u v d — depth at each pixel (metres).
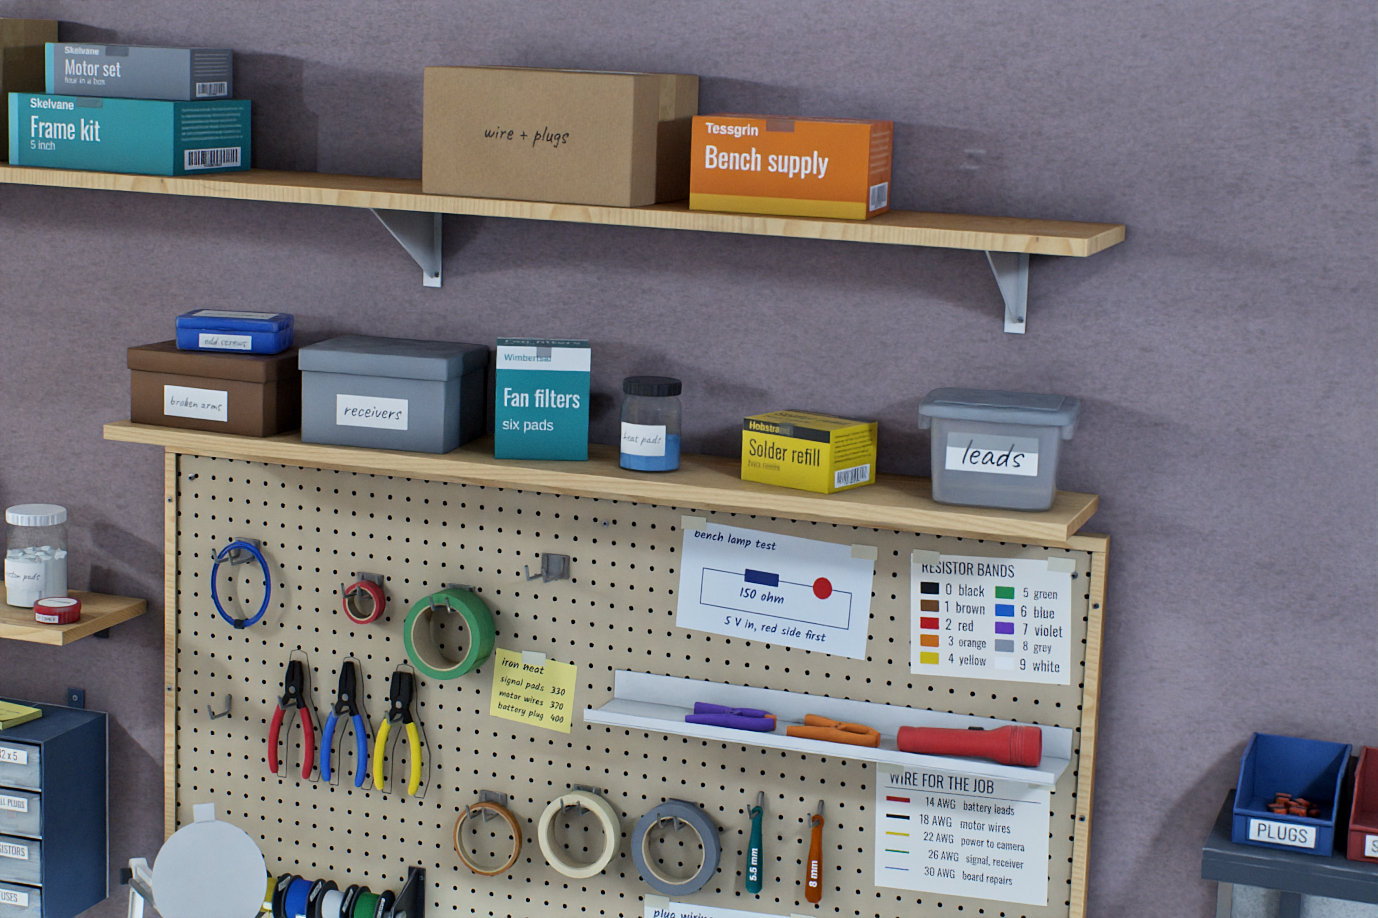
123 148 2.964
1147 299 2.787
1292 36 2.694
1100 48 2.765
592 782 3.077
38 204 3.256
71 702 3.344
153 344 3.077
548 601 3.063
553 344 2.914
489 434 3.073
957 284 2.858
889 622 2.918
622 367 3.012
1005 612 2.868
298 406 3.055
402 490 3.109
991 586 2.870
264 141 3.132
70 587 3.323
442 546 3.101
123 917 3.370
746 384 2.961
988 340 2.855
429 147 2.815
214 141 3.016
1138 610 2.841
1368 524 2.740
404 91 3.057
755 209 2.720
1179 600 2.823
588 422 2.908
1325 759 2.760
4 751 3.206
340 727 3.187
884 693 2.932
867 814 2.961
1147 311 2.789
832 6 2.861
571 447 2.910
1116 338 2.805
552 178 2.764
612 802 3.072
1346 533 2.750
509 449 2.905
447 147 2.807
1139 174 2.770
